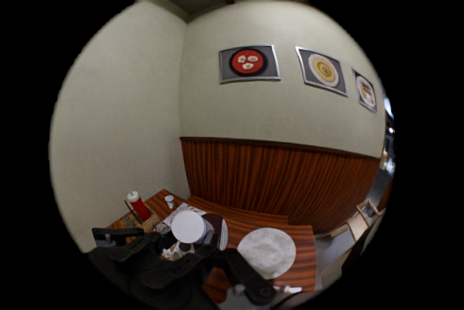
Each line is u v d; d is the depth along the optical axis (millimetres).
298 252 188
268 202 731
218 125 730
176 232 76
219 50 524
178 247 279
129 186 453
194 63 636
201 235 75
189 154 916
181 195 967
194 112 779
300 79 397
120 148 399
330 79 270
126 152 441
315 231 566
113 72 203
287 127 542
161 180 729
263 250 258
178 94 785
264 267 175
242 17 290
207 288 102
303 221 625
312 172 521
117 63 191
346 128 314
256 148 656
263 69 475
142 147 556
